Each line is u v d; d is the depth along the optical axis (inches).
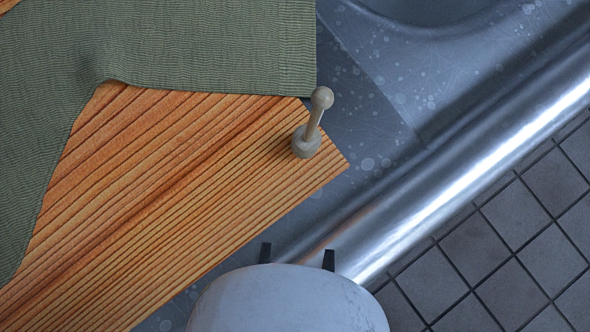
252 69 13.64
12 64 13.18
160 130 13.27
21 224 12.41
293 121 13.60
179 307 12.54
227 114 13.50
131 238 12.68
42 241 12.50
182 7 13.84
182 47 13.62
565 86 12.36
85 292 12.35
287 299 5.91
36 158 12.74
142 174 13.01
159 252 12.66
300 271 6.42
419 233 11.48
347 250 11.21
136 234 12.71
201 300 6.44
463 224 50.07
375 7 28.30
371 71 15.13
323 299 6.01
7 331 12.04
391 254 11.32
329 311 5.86
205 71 13.53
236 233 12.90
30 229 12.42
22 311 12.15
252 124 13.49
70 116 13.00
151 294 12.45
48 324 12.14
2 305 12.15
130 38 13.55
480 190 11.87
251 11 14.00
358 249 11.20
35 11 13.51
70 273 12.41
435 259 49.18
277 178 13.26
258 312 5.74
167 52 13.56
